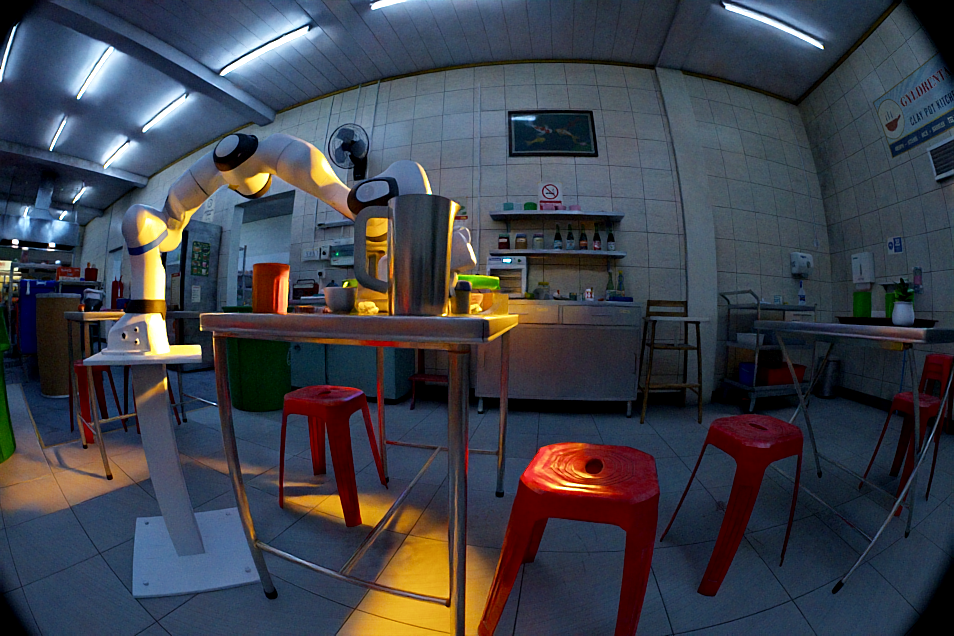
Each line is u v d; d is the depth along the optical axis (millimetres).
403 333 488
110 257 4827
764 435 658
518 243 2776
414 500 1287
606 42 2370
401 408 2683
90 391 806
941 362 556
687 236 2549
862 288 1645
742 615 444
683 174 2529
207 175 666
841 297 2040
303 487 1282
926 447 241
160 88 2190
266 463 1446
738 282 2498
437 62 2923
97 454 953
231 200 3652
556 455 719
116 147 2884
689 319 1990
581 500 531
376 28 2309
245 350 2191
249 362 2203
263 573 605
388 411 2580
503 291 2749
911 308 305
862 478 577
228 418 599
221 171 645
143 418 611
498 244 2841
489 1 2016
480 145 2969
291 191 3459
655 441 1841
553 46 2568
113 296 1218
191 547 650
